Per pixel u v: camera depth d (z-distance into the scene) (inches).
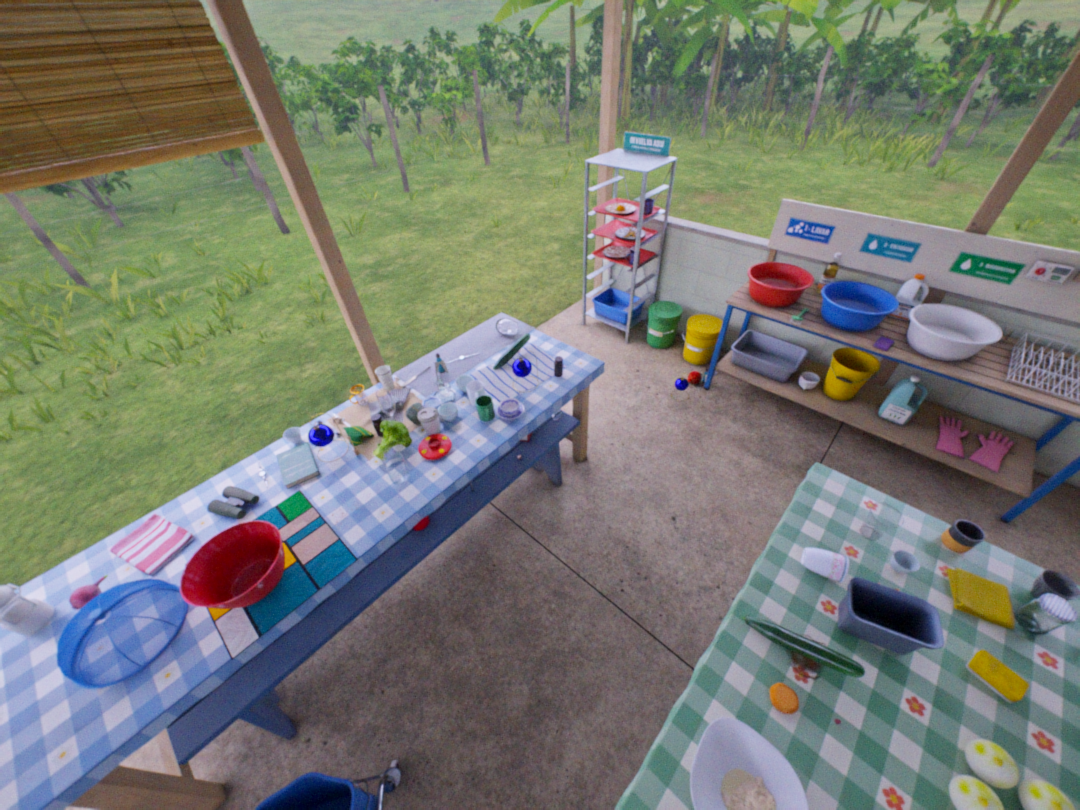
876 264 96.42
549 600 81.27
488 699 69.94
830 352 114.75
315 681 72.87
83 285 187.66
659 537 89.94
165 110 57.21
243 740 67.25
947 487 96.08
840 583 52.35
